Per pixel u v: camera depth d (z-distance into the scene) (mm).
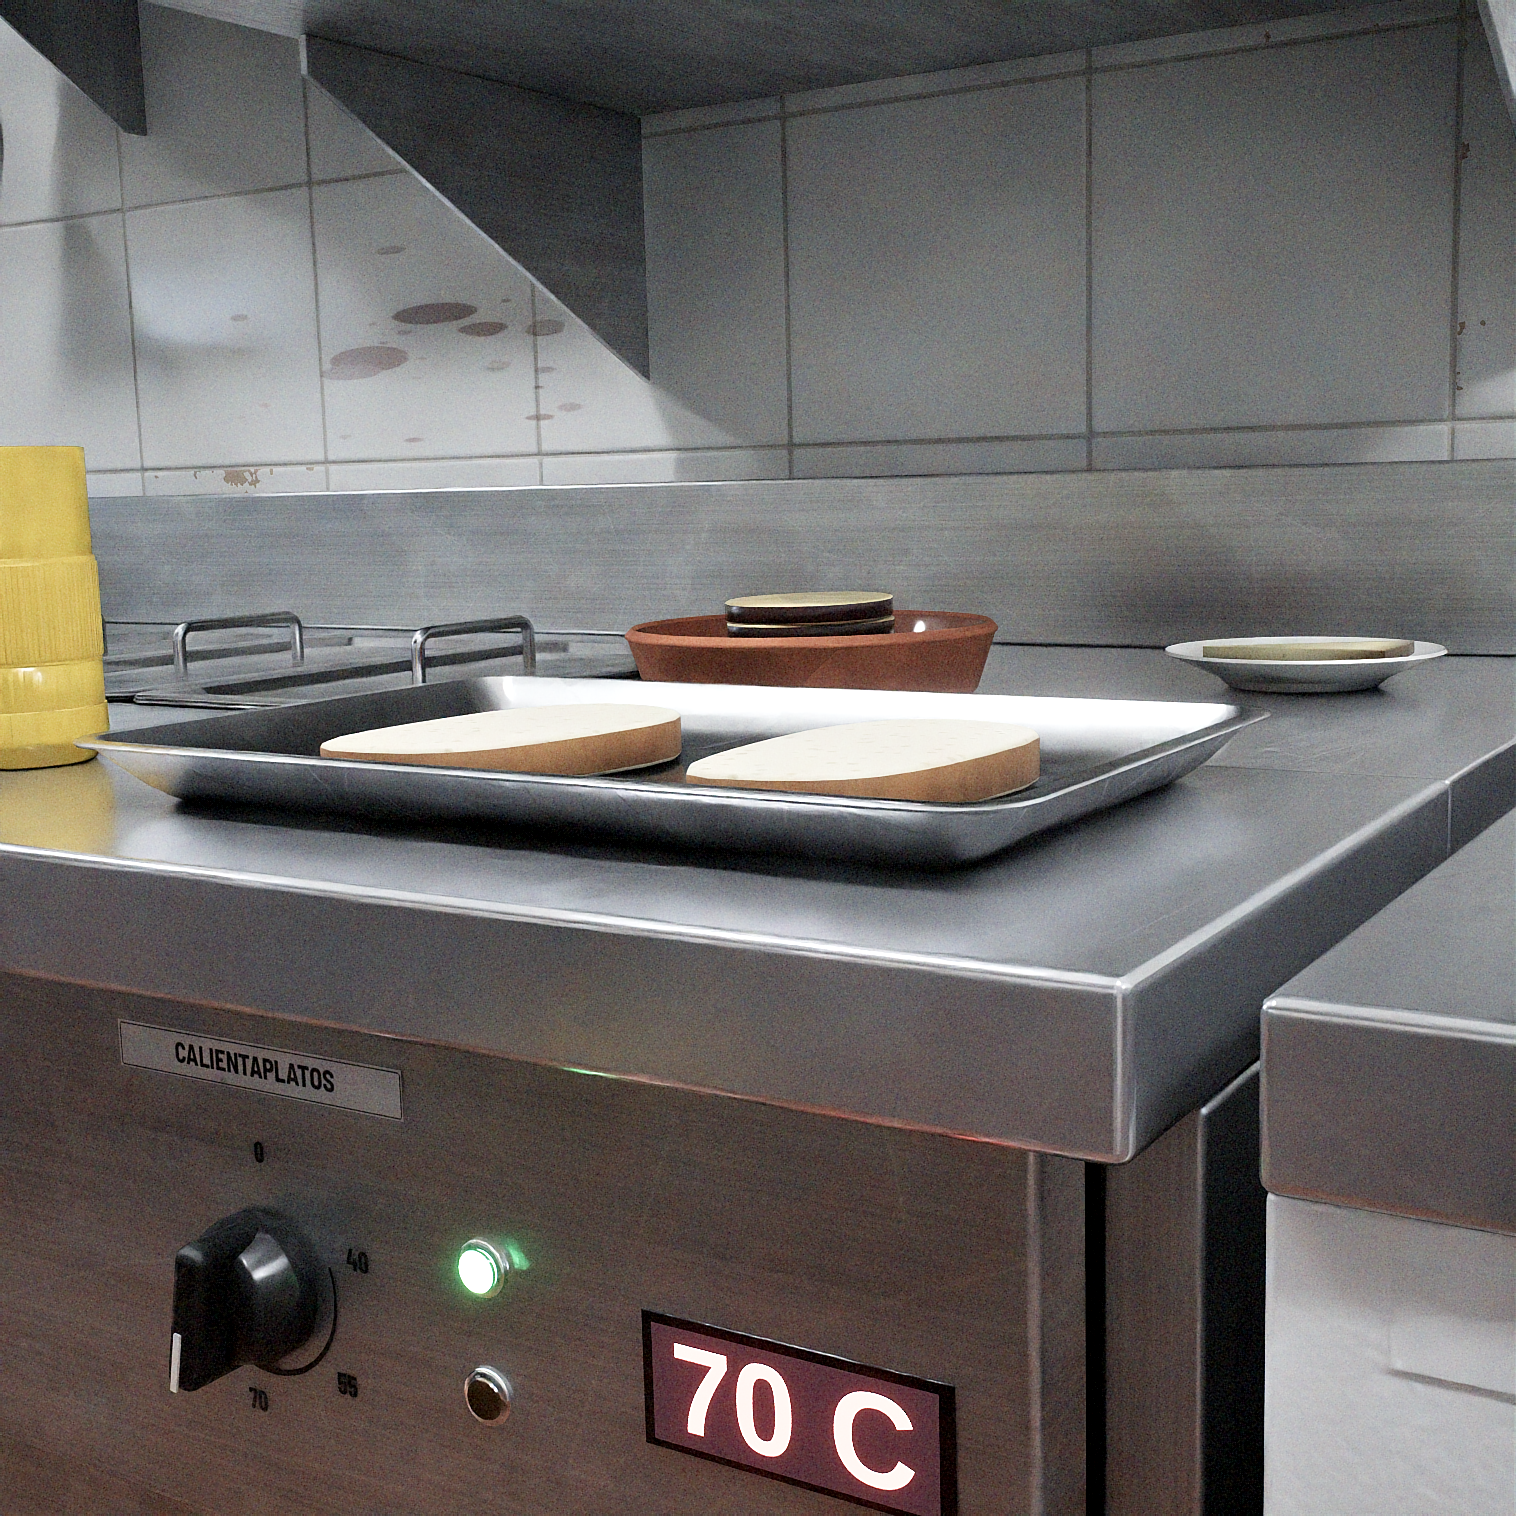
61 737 713
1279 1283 376
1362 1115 356
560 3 953
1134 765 512
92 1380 591
